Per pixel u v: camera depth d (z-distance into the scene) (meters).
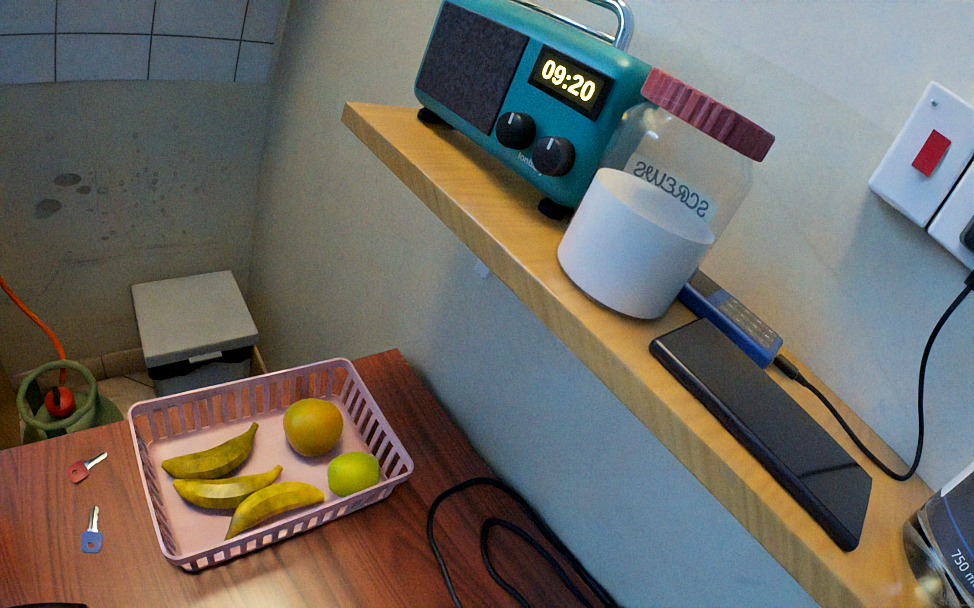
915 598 0.166
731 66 0.332
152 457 0.417
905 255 0.266
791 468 0.201
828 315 0.313
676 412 0.220
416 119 0.420
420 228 0.656
